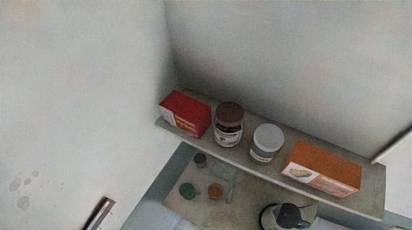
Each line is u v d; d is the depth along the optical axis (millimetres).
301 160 401
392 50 249
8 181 216
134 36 416
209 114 536
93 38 318
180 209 895
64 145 337
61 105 305
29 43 204
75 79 316
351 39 290
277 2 320
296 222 640
